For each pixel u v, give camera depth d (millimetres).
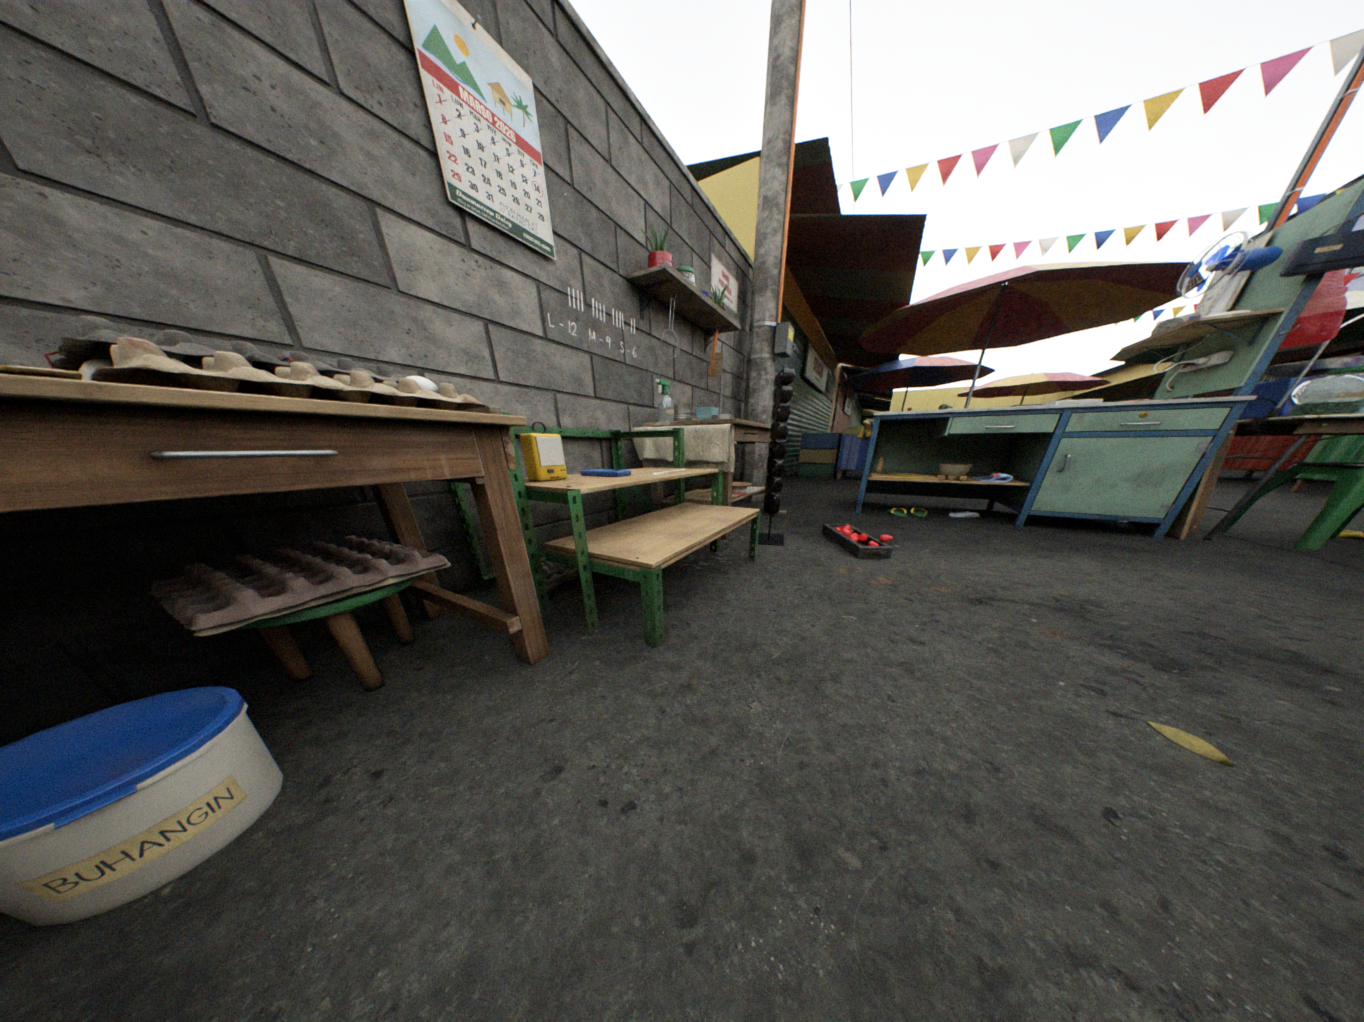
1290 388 1362
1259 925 306
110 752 328
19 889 281
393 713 554
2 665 470
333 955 290
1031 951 291
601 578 1120
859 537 1445
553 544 791
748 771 453
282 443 336
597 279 1207
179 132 504
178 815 333
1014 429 1662
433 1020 257
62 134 438
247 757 390
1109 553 1359
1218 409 1356
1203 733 510
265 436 326
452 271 830
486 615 633
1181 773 448
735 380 2406
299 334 641
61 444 246
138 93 476
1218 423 1368
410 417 400
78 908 306
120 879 314
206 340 557
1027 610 892
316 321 656
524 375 1042
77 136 446
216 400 283
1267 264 1262
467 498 967
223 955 290
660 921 310
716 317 1721
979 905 320
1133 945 294
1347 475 1334
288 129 585
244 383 342
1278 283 1260
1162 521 1537
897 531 1721
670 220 1489
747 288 2283
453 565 970
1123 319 3058
